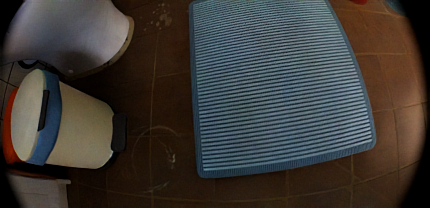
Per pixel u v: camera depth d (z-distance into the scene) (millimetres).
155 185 441
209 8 534
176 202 416
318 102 389
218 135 430
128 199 448
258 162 392
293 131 390
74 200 496
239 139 416
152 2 623
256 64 450
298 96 405
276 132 399
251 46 466
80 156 370
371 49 380
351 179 326
